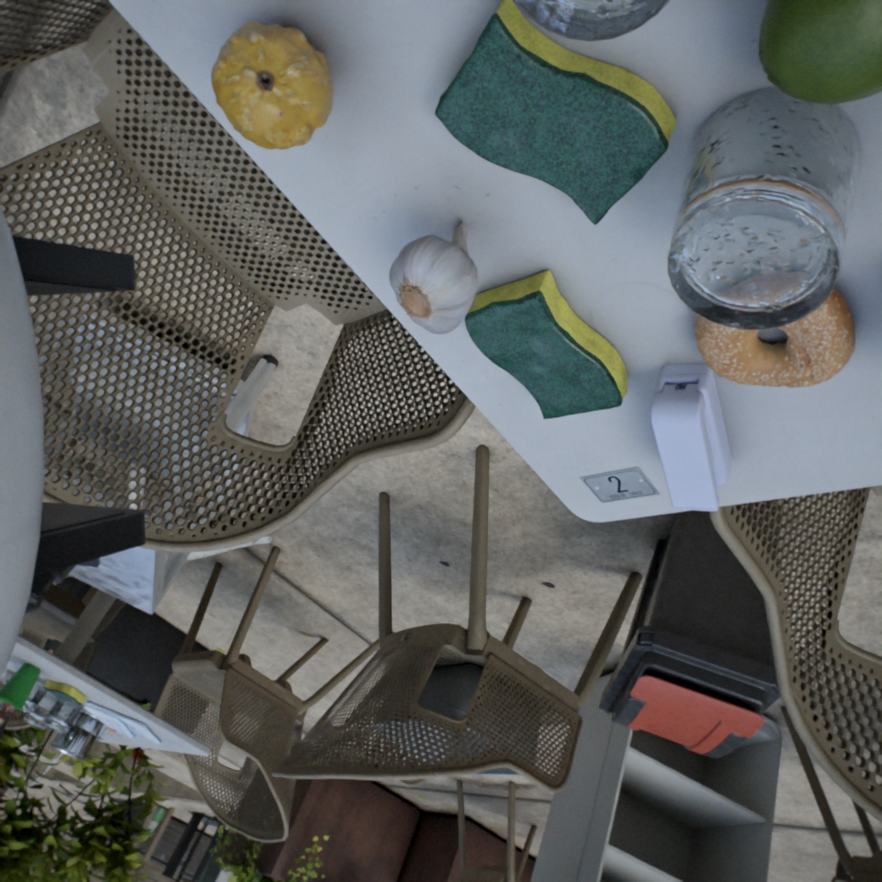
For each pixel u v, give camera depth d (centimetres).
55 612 288.5
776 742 253.5
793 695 89.1
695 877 255.6
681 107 40.5
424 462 212.1
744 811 238.8
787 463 57.6
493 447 196.3
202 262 106.3
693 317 50.5
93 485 98.2
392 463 218.0
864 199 40.9
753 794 251.0
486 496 192.8
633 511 68.6
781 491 60.1
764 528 86.3
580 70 39.0
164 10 46.5
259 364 196.1
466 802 483.2
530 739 187.0
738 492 61.9
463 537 235.8
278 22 44.6
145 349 190.3
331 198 53.2
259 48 40.3
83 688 219.5
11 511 6.5
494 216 49.8
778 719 255.8
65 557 8.8
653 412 52.0
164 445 102.6
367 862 501.1
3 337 6.4
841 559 95.9
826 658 92.2
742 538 82.7
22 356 6.6
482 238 51.4
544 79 39.2
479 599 184.5
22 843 347.7
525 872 522.0
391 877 508.6
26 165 90.6
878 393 50.0
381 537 225.8
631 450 62.5
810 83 32.3
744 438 57.2
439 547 245.8
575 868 222.4
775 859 363.9
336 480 95.9
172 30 47.4
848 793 88.7
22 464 6.6
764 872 230.8
